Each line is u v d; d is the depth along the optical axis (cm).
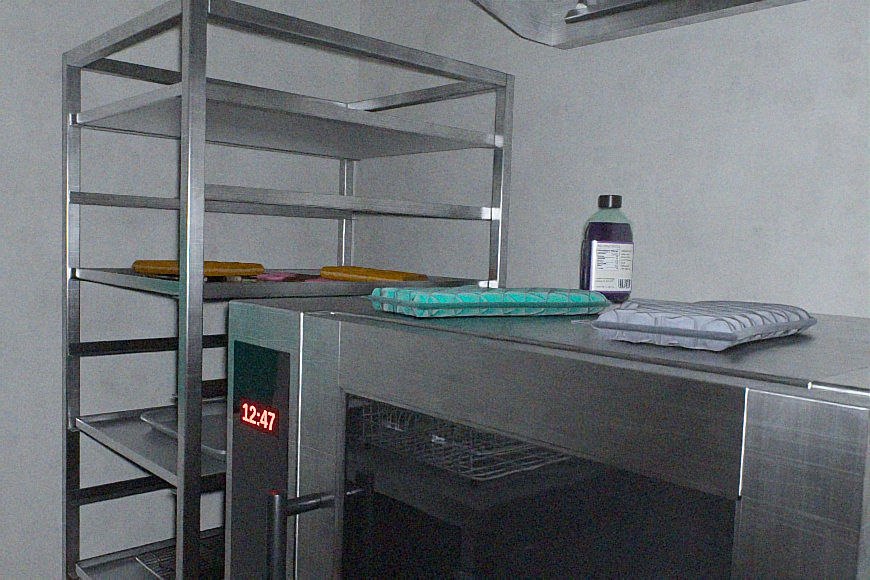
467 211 140.7
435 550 95.8
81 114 134.6
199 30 101.0
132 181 154.3
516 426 62.4
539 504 109.2
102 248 151.3
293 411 87.1
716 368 53.9
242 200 109.9
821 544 45.0
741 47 118.4
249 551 95.0
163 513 164.1
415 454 92.2
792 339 73.5
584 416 57.4
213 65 164.1
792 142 113.1
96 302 151.3
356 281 125.7
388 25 180.8
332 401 81.4
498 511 103.3
